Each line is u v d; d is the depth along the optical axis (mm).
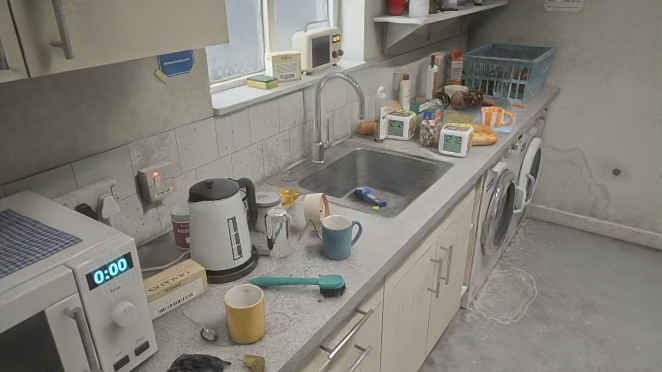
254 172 1671
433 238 1665
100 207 1151
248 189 1254
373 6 2088
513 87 2865
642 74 2693
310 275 1197
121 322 828
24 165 1038
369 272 1206
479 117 2392
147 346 915
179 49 929
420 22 1998
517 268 2793
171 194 1386
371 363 1444
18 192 1033
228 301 989
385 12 2187
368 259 1259
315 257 1270
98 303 806
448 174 1761
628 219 3008
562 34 2842
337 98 2005
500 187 2303
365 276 1191
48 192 1087
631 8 2613
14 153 1016
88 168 1154
